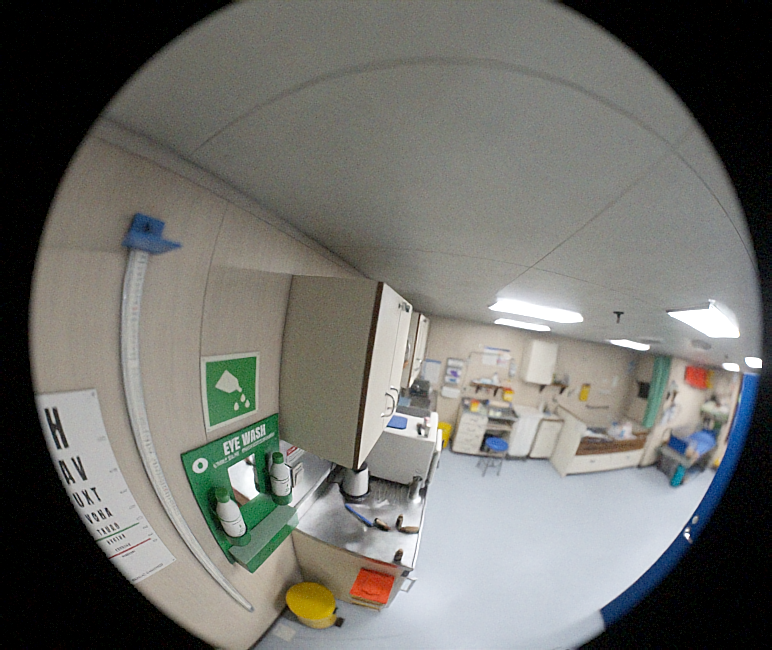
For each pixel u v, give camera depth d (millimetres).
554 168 197
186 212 251
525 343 3142
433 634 361
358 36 64
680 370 1502
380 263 931
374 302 586
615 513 1044
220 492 322
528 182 250
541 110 115
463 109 154
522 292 956
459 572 955
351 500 962
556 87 76
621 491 1371
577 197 231
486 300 1387
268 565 460
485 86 112
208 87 71
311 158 274
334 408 604
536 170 217
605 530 880
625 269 364
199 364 353
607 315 893
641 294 446
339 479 1127
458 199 358
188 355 322
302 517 748
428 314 3561
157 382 243
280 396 651
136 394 185
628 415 2504
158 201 180
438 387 3519
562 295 813
